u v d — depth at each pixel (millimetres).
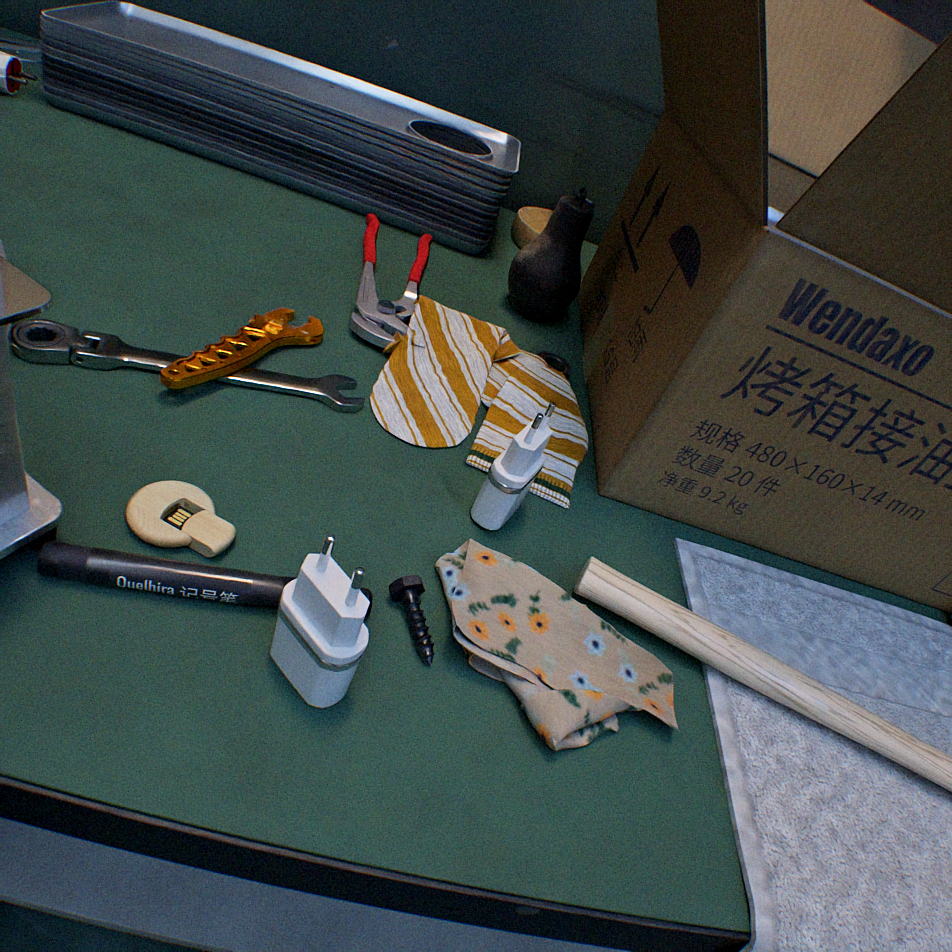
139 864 734
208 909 726
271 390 414
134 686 255
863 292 350
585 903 255
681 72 484
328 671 255
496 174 632
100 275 441
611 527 439
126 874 721
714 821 303
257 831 233
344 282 553
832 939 272
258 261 529
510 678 311
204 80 589
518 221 755
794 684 356
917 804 348
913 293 348
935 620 493
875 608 474
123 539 301
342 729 274
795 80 599
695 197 450
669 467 439
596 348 573
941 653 463
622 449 440
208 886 744
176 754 242
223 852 235
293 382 419
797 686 356
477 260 688
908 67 606
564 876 260
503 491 369
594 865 268
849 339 369
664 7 504
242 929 724
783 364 383
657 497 456
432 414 454
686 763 322
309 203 647
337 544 345
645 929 261
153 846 239
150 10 679
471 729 295
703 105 429
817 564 488
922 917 293
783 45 590
